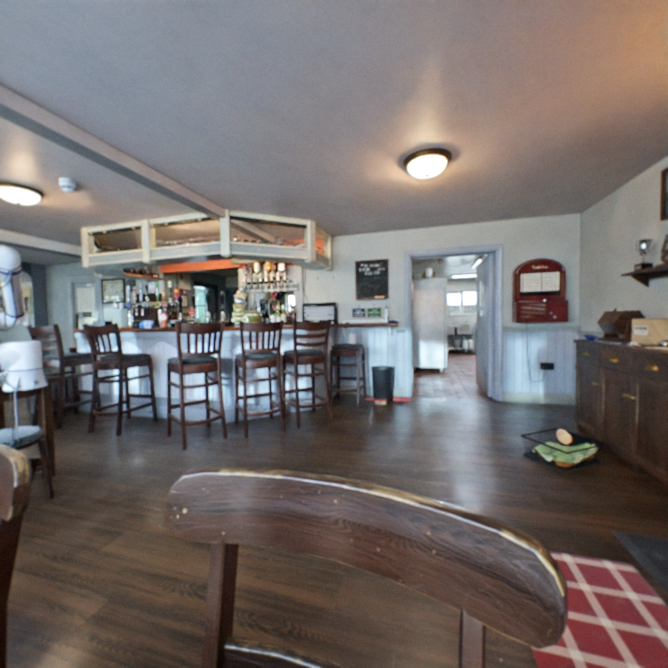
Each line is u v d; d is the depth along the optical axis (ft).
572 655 3.433
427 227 14.405
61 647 3.639
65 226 13.258
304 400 12.974
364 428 10.764
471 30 4.561
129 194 10.107
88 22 4.330
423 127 6.856
